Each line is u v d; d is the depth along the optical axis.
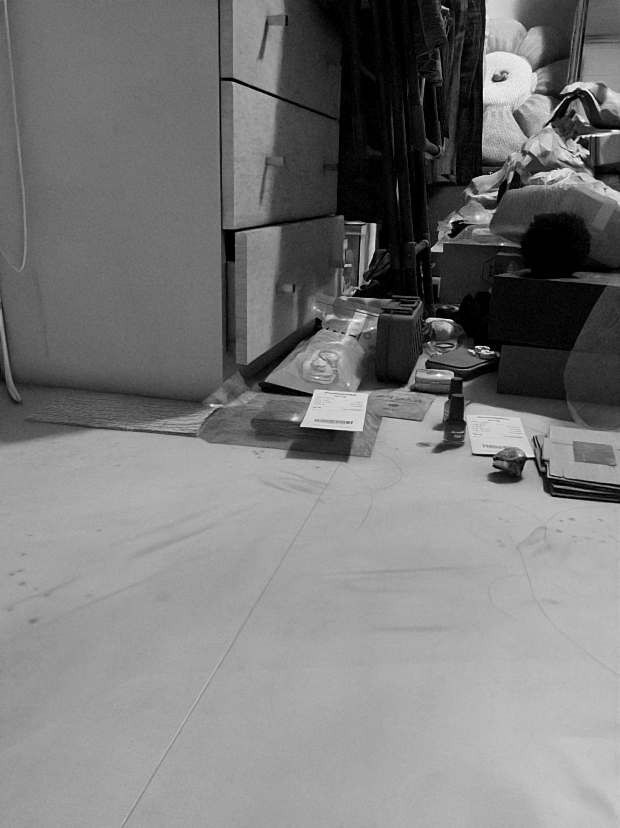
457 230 1.976
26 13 1.015
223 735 0.454
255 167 1.091
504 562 0.671
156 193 1.044
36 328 1.163
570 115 2.126
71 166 1.065
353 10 1.260
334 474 0.862
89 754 0.436
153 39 0.980
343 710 0.478
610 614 0.593
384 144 1.338
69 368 1.170
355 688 0.499
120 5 0.978
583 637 0.562
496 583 0.635
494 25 2.667
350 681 0.506
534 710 0.482
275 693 0.492
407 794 0.413
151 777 0.421
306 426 0.915
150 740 0.448
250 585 0.622
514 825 0.395
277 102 1.161
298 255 1.305
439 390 1.200
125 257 1.086
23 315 1.162
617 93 2.159
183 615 0.577
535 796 0.414
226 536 0.706
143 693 0.489
